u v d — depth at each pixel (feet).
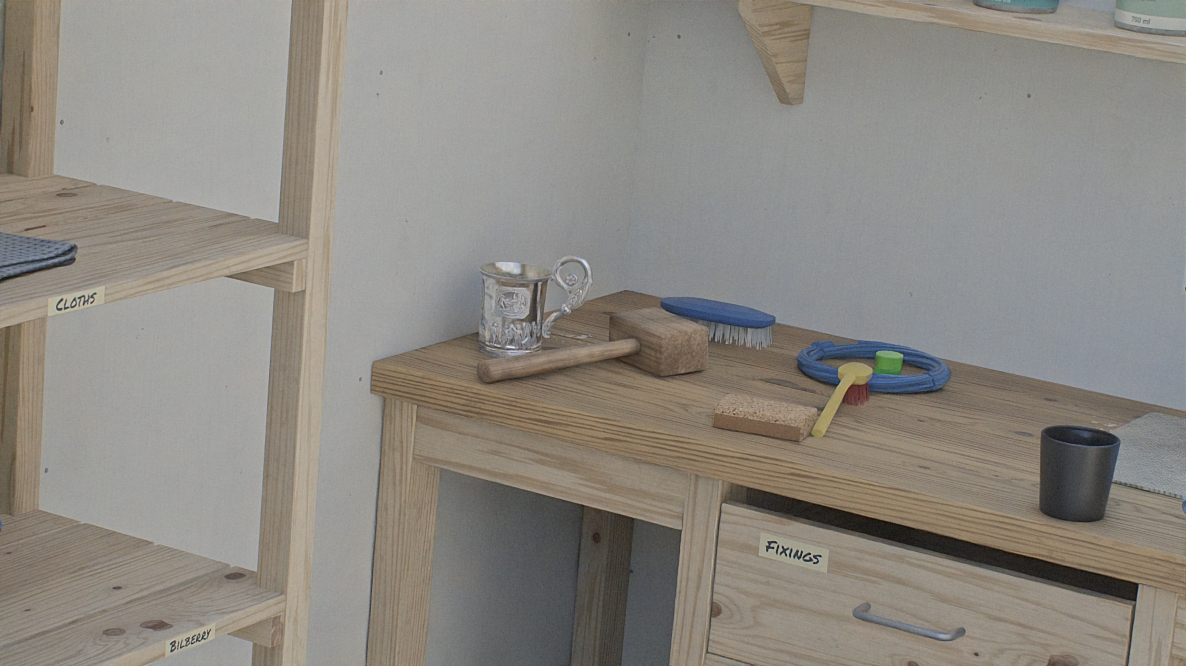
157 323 11.735
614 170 14.369
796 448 12.207
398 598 13.213
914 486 11.826
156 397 11.813
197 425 12.061
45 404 11.275
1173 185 13.176
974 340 13.762
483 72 13.293
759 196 14.211
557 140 13.900
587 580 14.723
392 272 12.994
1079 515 11.533
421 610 13.366
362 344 12.906
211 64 11.719
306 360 10.272
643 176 14.513
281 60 12.080
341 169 12.550
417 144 12.974
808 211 14.093
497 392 12.675
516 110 13.568
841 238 14.027
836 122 13.953
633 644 14.928
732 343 13.781
